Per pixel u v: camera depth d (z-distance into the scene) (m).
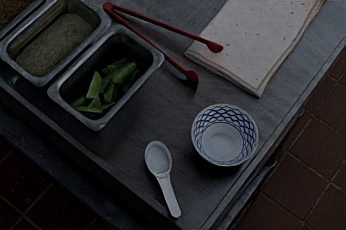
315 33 1.272
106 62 1.146
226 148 1.101
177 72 1.173
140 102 1.128
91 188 1.641
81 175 1.655
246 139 1.102
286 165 2.029
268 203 1.949
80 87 1.106
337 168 2.051
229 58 1.198
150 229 1.607
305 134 2.100
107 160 1.058
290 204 1.958
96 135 1.079
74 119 1.089
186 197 1.046
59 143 1.067
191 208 1.037
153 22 1.205
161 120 1.115
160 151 1.077
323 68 1.194
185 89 1.157
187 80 1.168
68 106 1.030
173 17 1.238
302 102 1.146
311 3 1.300
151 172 1.042
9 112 1.717
